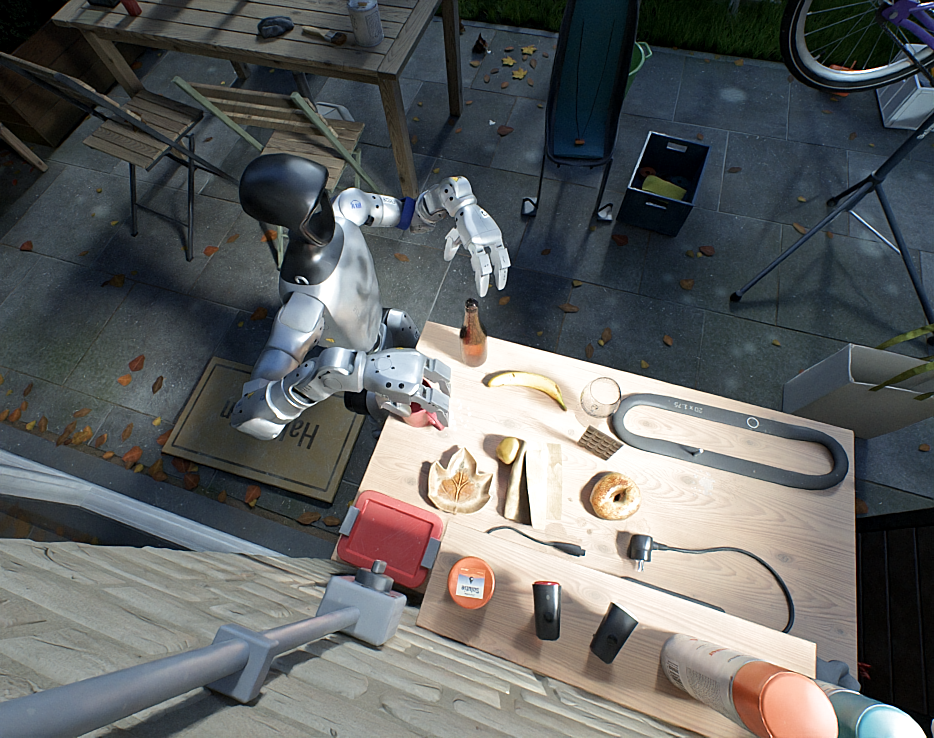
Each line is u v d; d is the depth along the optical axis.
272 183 0.651
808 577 0.814
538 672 0.614
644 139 2.462
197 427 1.898
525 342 1.999
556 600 0.576
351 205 0.891
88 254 2.340
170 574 0.453
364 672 0.357
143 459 1.873
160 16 1.870
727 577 0.821
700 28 2.784
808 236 1.952
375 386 0.629
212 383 1.978
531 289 2.109
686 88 2.608
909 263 1.886
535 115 2.583
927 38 1.236
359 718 0.266
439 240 2.255
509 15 2.939
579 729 0.405
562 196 2.329
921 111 2.293
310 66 1.792
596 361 1.945
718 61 2.688
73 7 1.932
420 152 2.512
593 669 0.595
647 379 0.983
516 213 2.299
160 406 1.967
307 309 0.798
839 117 2.452
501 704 0.406
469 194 0.866
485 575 0.607
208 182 2.504
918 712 1.158
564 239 2.217
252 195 0.663
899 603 1.290
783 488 0.878
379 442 0.958
